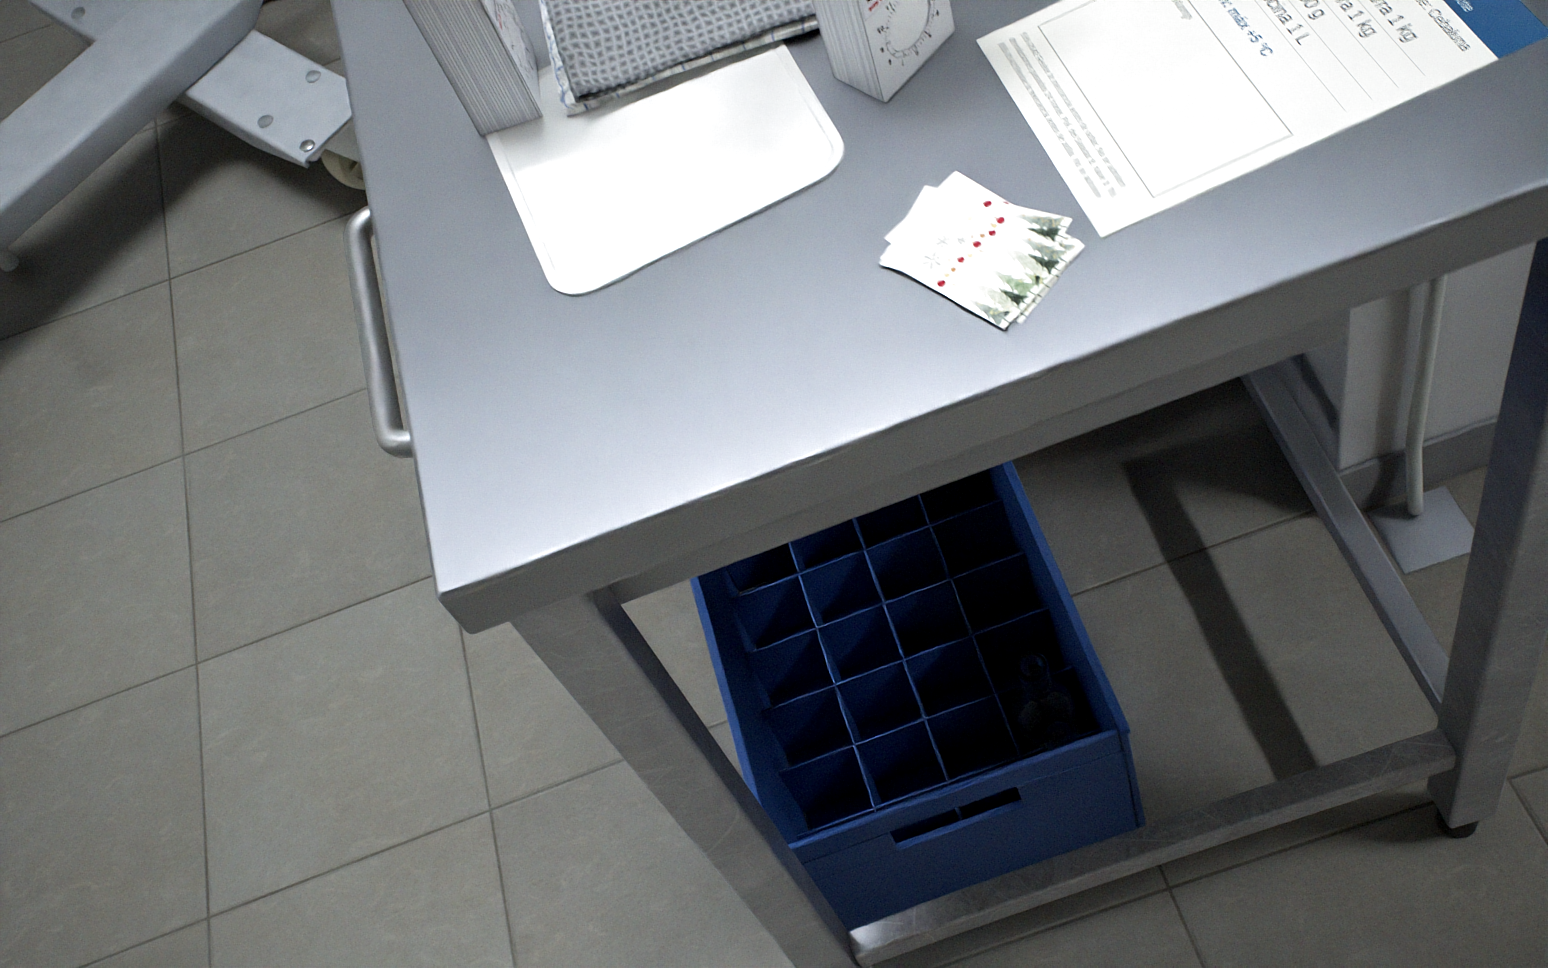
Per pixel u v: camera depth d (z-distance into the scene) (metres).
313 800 1.735
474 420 0.791
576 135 0.874
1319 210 0.734
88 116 2.098
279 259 2.180
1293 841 1.468
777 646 1.574
